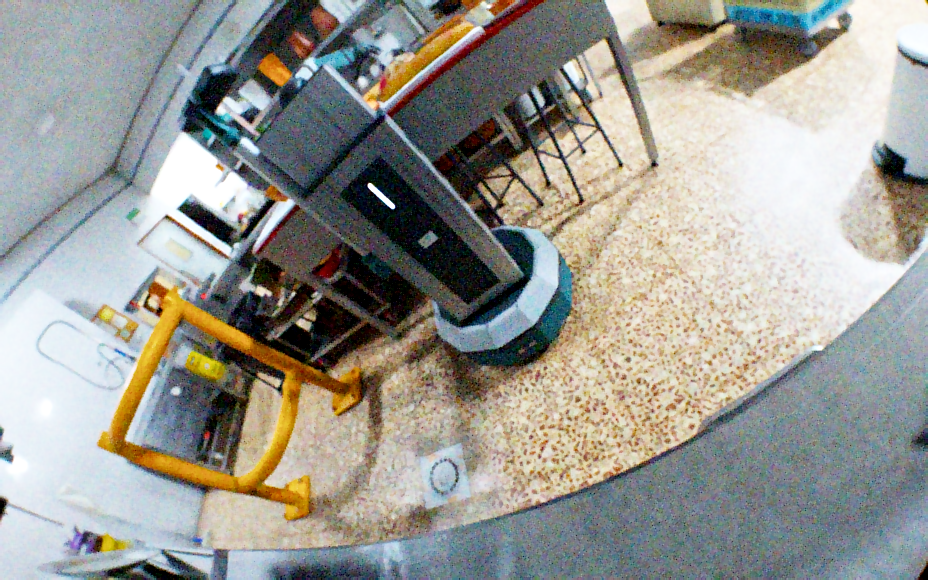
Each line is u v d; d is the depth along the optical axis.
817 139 0.692
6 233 1.576
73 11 1.005
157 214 3.806
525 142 1.971
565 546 0.122
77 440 1.579
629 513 0.114
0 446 0.224
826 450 0.071
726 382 0.651
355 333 1.998
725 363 0.676
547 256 1.030
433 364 1.408
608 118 1.557
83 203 2.738
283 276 1.928
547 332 1.004
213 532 1.835
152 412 1.816
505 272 0.952
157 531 1.582
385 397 1.485
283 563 0.222
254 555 0.251
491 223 1.714
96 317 2.456
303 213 1.095
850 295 0.487
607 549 0.110
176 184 4.626
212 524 1.910
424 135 0.982
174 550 0.369
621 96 1.587
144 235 3.467
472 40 0.812
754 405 0.103
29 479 1.076
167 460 1.007
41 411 1.407
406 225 0.779
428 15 1.310
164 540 1.734
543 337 1.007
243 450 2.196
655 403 0.757
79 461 1.508
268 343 1.808
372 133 0.621
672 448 0.120
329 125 0.602
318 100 0.564
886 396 0.060
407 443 1.241
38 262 2.007
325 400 1.804
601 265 1.125
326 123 0.598
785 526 0.068
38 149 1.542
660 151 1.200
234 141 0.614
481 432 1.066
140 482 1.871
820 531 0.057
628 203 1.184
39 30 0.842
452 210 0.781
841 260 0.534
